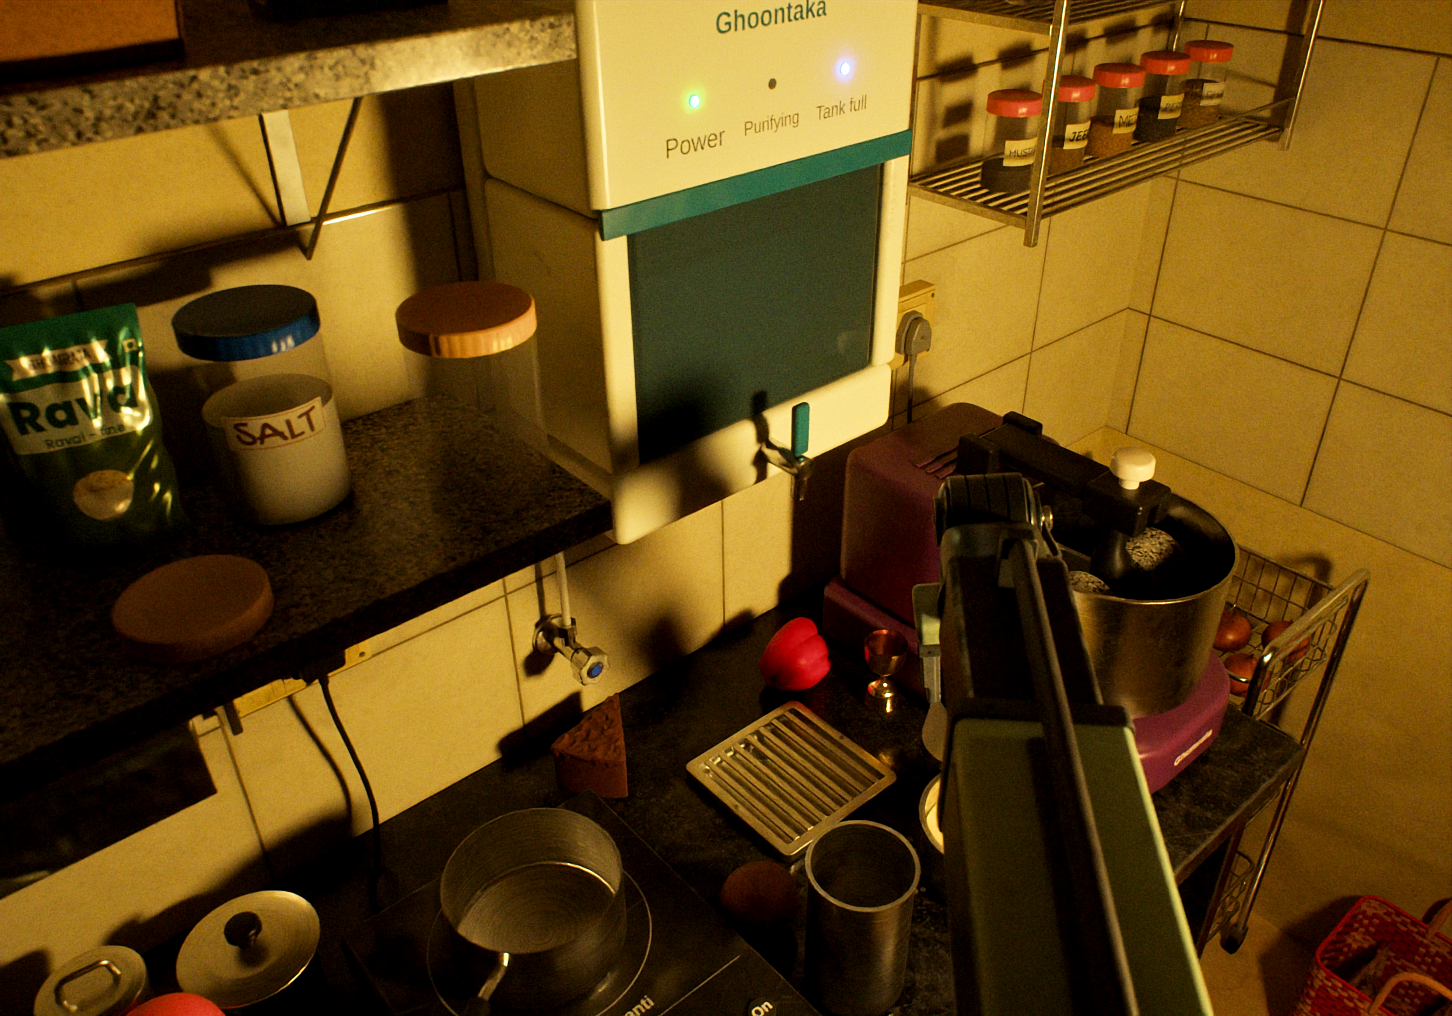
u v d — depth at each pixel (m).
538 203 0.913
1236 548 1.200
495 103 0.903
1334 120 1.507
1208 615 1.164
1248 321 1.697
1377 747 1.797
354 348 0.989
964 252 1.501
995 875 0.525
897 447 1.365
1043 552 0.784
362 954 1.029
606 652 1.362
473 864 1.057
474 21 0.682
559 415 1.010
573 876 1.096
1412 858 1.820
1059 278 1.677
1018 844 0.540
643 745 1.332
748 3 0.863
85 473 0.797
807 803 1.233
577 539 0.890
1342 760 1.853
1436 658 1.673
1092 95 1.315
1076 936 0.494
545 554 0.874
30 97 0.540
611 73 0.810
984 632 0.686
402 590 0.800
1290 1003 1.954
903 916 0.975
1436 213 1.454
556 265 0.921
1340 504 1.690
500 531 0.860
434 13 0.707
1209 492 1.863
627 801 1.259
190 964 1.014
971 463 1.287
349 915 1.138
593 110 0.816
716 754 1.297
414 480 0.924
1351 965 1.931
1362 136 1.488
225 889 1.135
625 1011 0.979
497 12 0.707
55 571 0.824
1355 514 1.678
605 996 0.991
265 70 0.603
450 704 1.232
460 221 1.005
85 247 0.829
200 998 0.951
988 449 1.262
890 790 1.262
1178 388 1.827
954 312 1.541
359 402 1.013
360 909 1.144
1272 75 1.546
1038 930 0.500
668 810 1.248
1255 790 1.262
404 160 0.960
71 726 0.689
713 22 0.849
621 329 0.912
